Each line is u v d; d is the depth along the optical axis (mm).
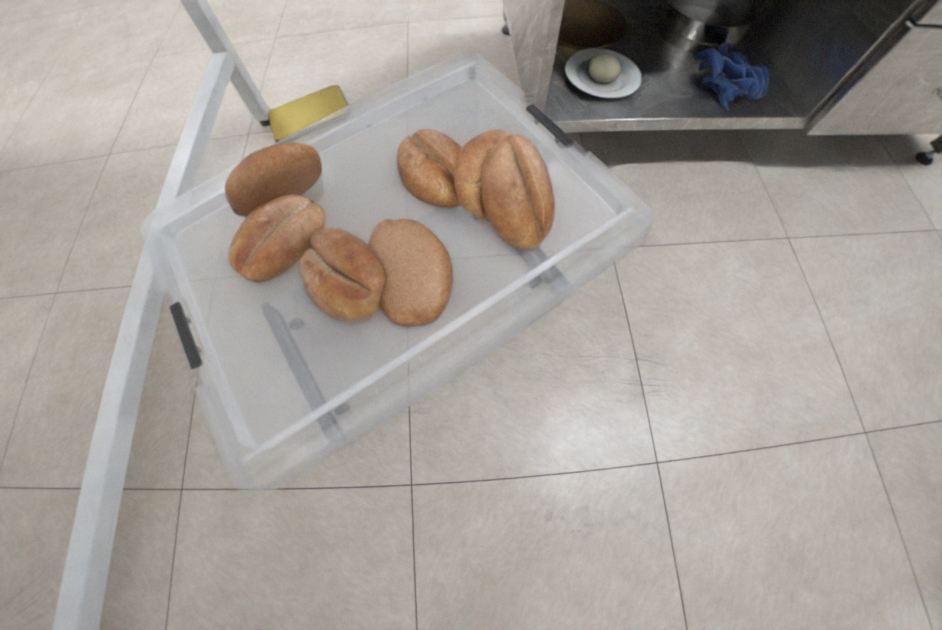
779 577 545
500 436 649
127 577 569
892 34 515
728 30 696
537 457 634
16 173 934
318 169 472
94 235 838
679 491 603
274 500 616
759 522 578
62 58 1134
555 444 641
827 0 597
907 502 574
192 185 641
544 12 521
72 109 1024
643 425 647
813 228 788
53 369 713
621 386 674
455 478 625
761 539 568
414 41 1059
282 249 424
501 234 421
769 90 709
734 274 751
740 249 772
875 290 727
